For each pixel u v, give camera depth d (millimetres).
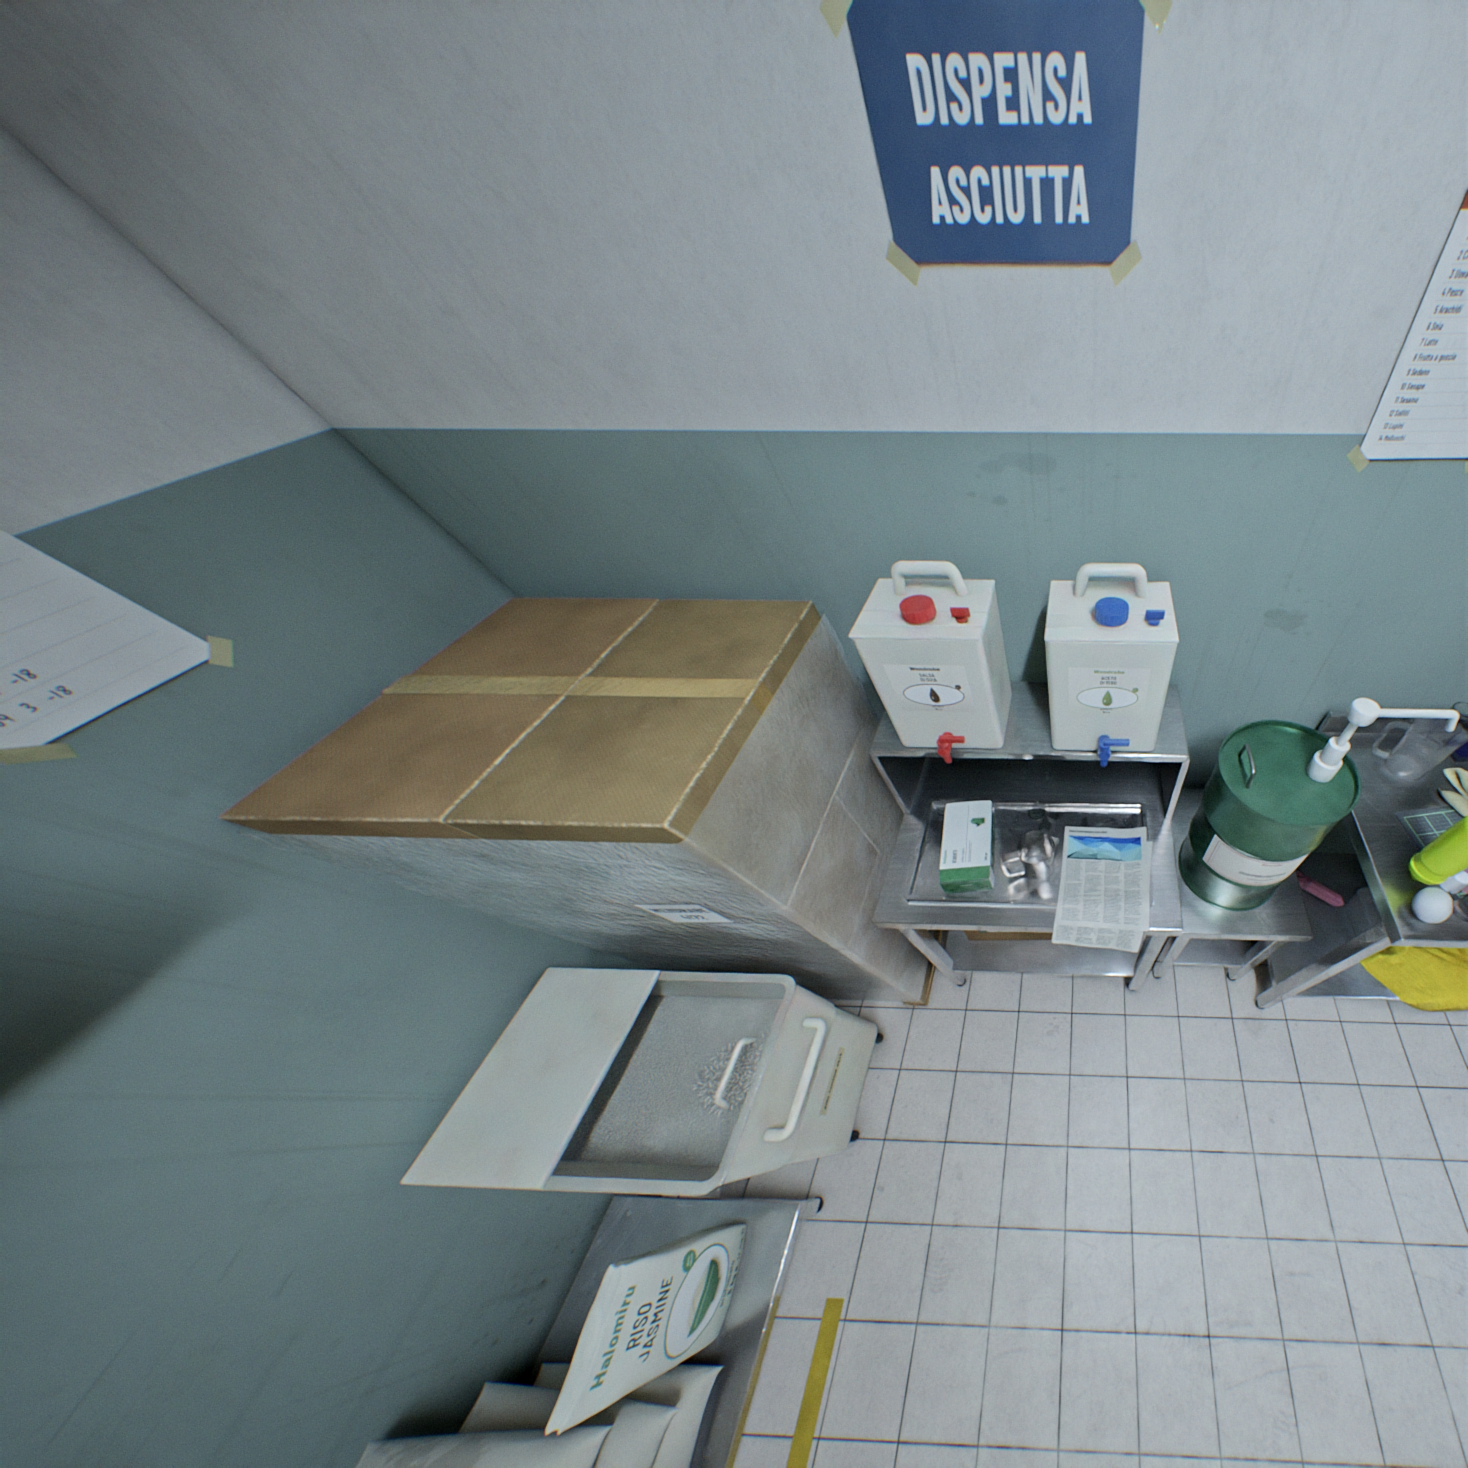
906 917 1021
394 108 483
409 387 676
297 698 695
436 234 554
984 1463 1049
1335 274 559
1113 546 838
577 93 472
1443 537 809
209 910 629
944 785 1239
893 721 903
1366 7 424
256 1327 672
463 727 700
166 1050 601
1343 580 879
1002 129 480
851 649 1048
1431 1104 1448
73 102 485
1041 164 497
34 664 519
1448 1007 1431
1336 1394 1106
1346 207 518
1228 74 453
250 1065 662
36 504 520
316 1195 723
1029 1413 1091
